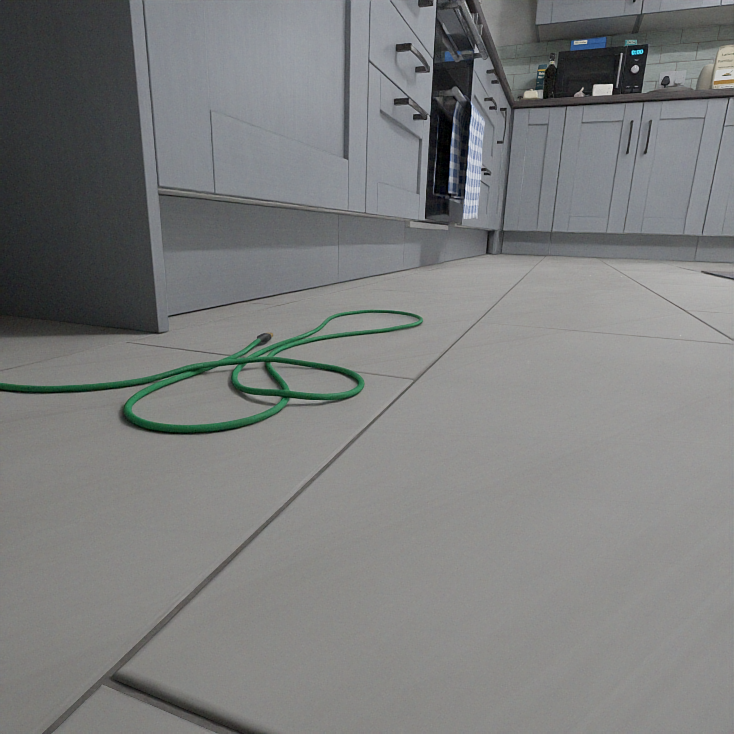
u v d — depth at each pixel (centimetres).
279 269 88.2
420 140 139.4
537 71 329.2
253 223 79.2
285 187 75.2
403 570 17.2
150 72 49.3
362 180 102.5
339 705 12.3
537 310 79.8
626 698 12.7
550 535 19.5
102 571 16.8
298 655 13.7
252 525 19.7
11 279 60.3
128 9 46.2
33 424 28.9
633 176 293.9
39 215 56.2
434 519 20.4
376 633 14.5
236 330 57.4
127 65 47.7
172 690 12.5
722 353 52.7
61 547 18.0
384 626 14.8
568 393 37.5
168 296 63.7
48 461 24.5
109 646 13.8
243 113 65.3
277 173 72.7
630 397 37.0
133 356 44.5
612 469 25.3
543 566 17.7
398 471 24.4
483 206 259.5
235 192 64.1
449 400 35.1
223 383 37.6
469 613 15.4
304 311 72.3
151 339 51.6
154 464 24.5
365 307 77.8
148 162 50.3
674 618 15.4
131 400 32.0
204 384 37.2
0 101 54.2
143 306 54.2
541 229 318.1
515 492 22.7
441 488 22.9
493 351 50.4
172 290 64.3
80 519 19.8
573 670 13.5
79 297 57.2
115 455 25.3
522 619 15.2
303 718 11.9
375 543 18.7
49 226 56.1
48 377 37.7
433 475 24.1
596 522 20.5
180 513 20.4
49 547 18.0
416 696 12.6
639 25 311.7
